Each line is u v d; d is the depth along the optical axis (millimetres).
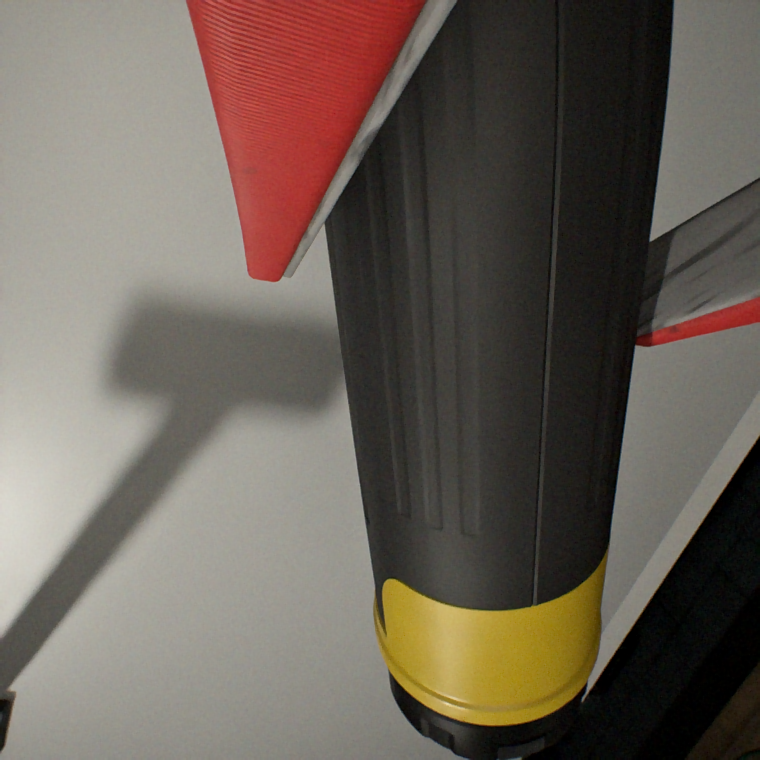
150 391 358
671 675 1613
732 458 497
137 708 466
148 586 419
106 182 306
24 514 375
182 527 404
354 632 483
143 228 319
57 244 313
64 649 426
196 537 410
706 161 374
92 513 385
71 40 277
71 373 343
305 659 484
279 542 428
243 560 427
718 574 1553
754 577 1465
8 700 435
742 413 474
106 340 340
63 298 325
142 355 348
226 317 349
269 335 360
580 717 1874
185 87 295
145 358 349
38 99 284
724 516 1574
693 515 517
